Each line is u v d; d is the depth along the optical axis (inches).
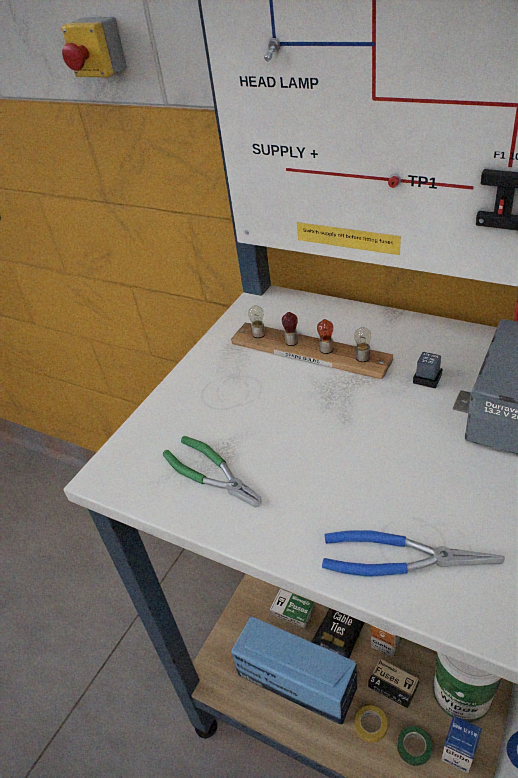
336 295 45.21
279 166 34.71
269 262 46.21
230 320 42.55
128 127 44.38
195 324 54.64
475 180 30.09
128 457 33.91
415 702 47.82
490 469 30.48
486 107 27.79
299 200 35.51
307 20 29.02
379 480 30.76
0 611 68.38
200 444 33.33
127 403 68.49
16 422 85.52
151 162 45.43
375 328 40.03
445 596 25.80
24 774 55.58
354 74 29.59
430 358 34.86
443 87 28.10
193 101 40.55
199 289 51.58
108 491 32.24
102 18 39.17
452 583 26.20
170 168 44.96
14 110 48.54
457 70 27.39
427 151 30.30
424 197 31.87
